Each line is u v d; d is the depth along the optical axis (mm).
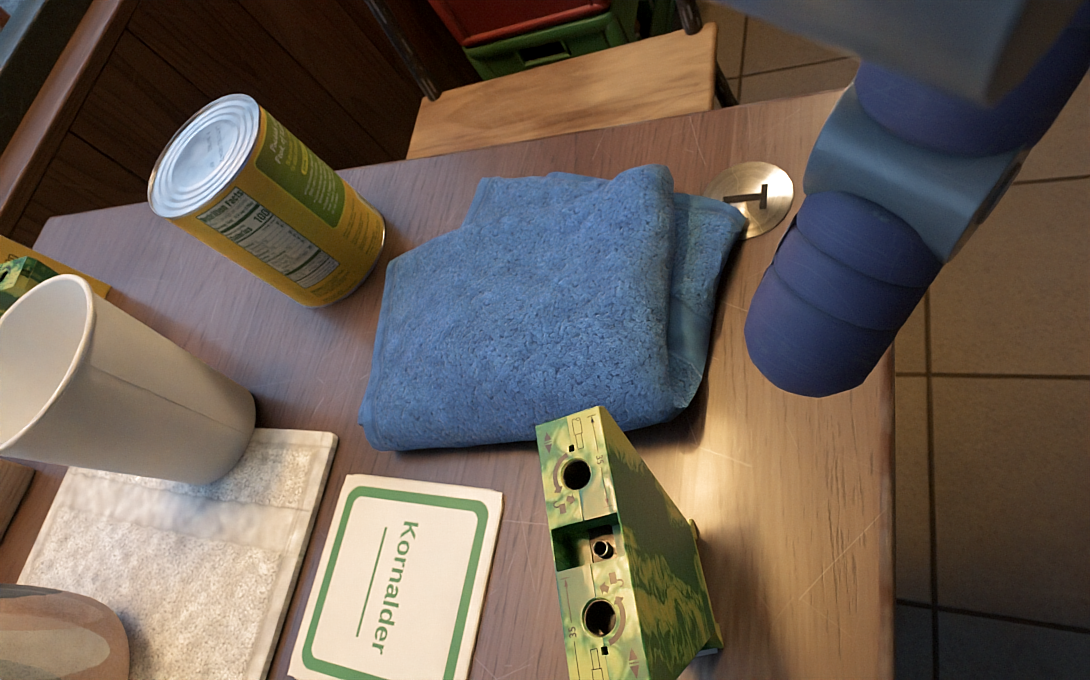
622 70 796
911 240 82
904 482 912
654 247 291
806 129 322
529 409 291
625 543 182
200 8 848
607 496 189
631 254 290
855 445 255
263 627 332
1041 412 878
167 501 400
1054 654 775
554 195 356
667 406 267
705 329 291
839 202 85
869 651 226
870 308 87
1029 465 860
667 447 286
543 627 277
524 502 304
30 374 357
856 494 248
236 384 399
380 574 319
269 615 333
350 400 377
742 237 311
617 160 365
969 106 70
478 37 1253
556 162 385
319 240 381
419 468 337
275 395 405
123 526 408
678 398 275
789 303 92
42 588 342
